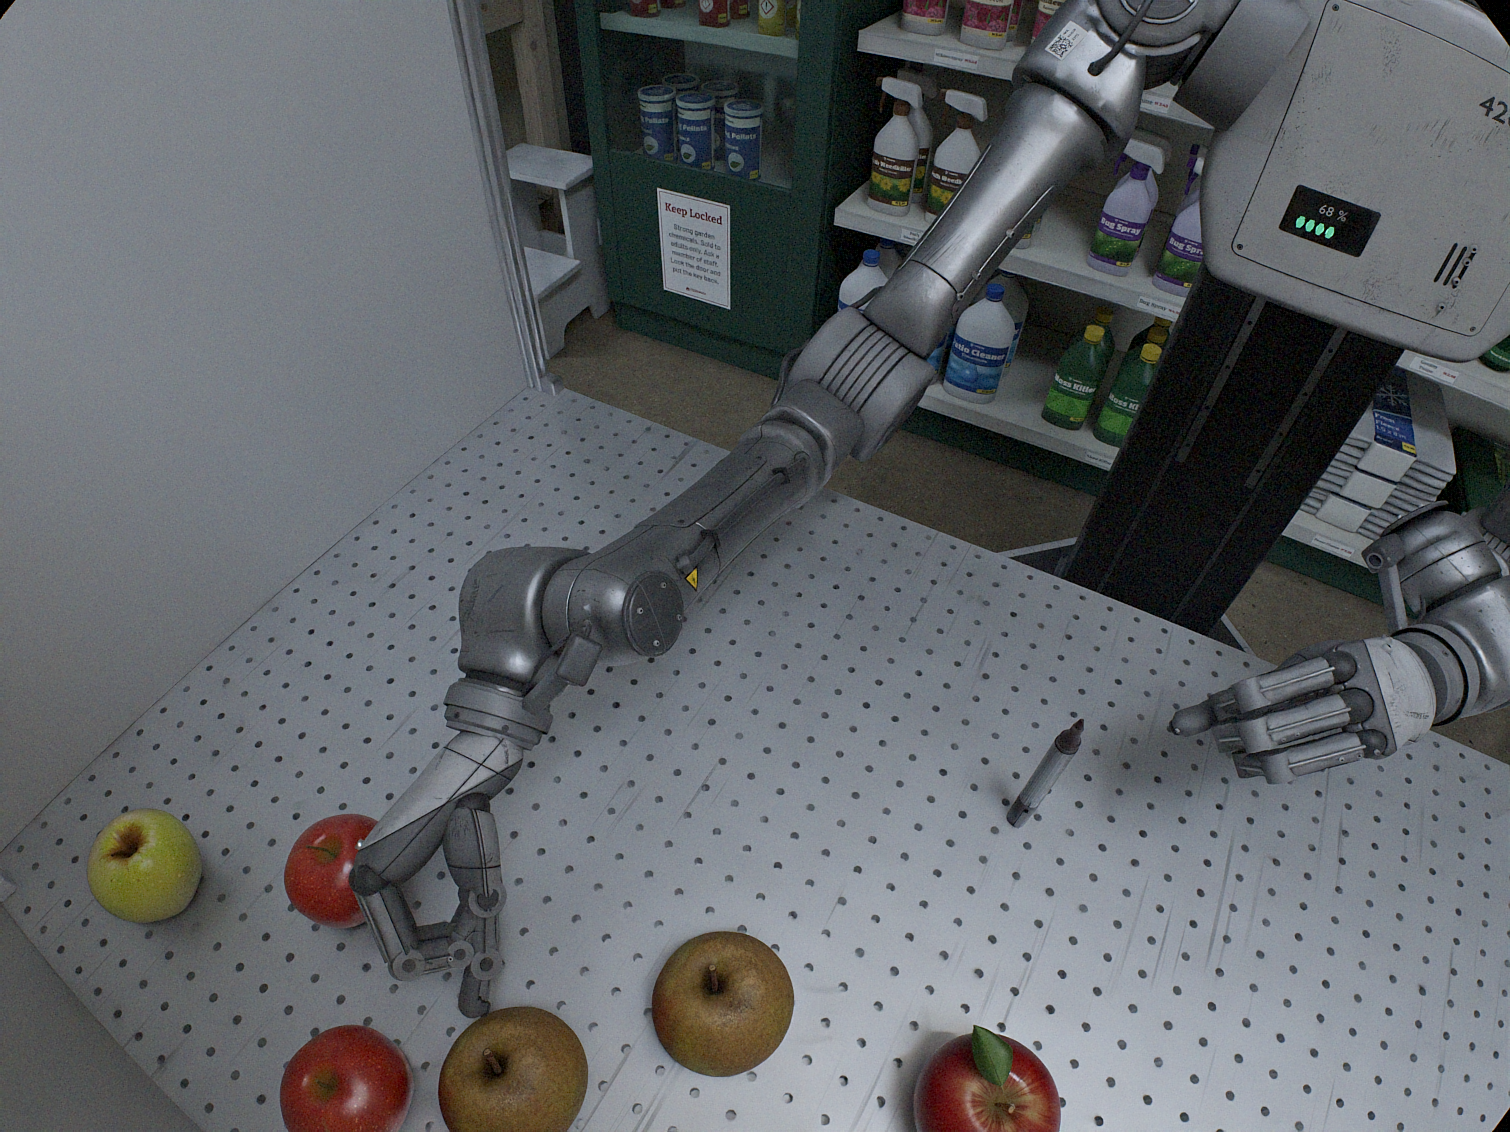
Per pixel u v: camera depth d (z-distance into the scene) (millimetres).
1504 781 588
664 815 578
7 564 481
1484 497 1430
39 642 520
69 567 523
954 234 615
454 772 441
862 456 667
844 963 512
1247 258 637
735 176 1749
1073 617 707
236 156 516
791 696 645
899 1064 481
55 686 543
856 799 600
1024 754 613
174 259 509
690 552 486
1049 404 1743
